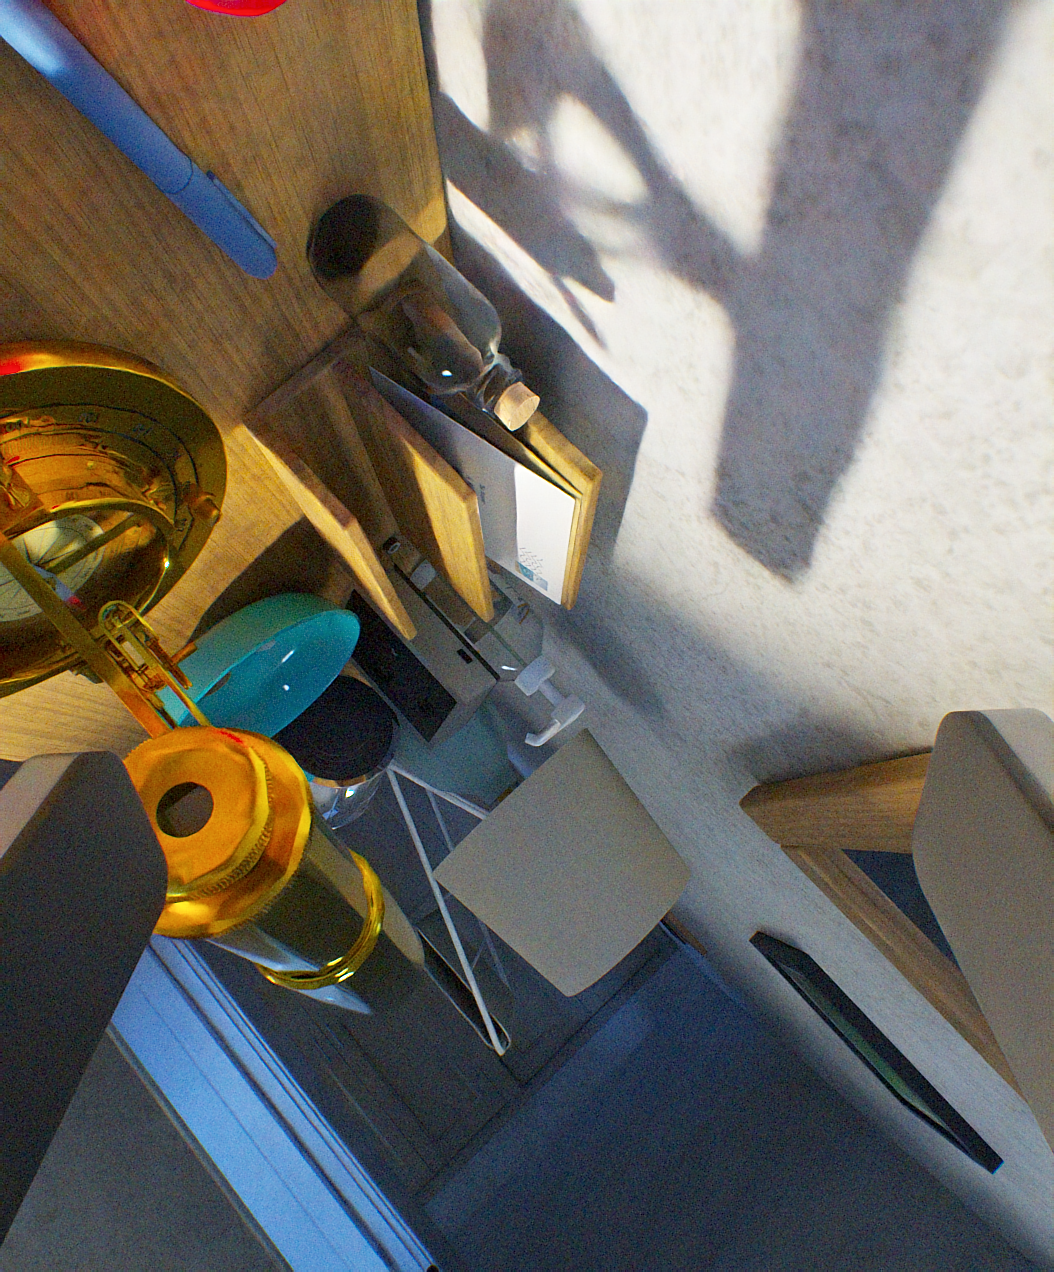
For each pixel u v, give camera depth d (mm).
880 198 178
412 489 395
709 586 416
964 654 278
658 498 388
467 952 1952
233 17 217
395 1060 4650
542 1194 3886
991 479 211
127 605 253
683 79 198
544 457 352
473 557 396
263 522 420
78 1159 1942
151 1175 2105
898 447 230
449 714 548
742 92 187
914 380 208
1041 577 222
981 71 144
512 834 651
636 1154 3424
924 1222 1883
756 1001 2604
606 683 814
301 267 304
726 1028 3783
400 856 4894
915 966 549
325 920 187
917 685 319
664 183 229
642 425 347
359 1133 3247
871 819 397
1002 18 136
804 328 226
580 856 651
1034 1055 63
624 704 818
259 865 150
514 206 302
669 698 652
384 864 4888
